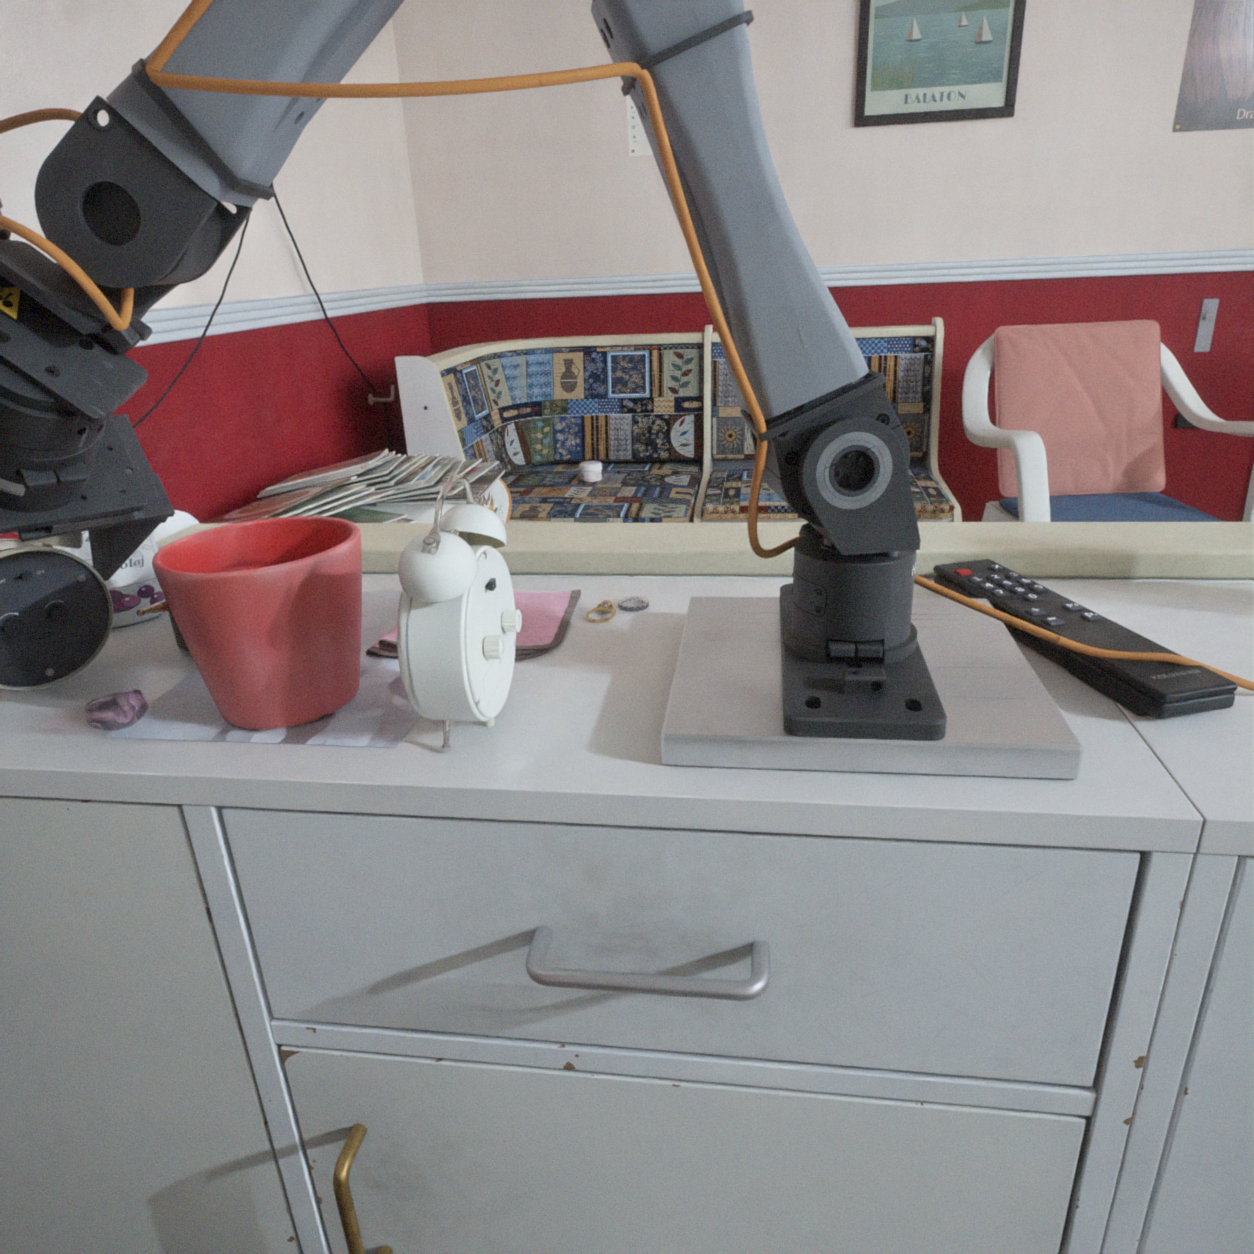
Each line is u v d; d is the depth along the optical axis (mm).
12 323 392
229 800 458
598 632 607
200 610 453
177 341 1630
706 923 448
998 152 2440
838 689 451
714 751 436
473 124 2596
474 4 2481
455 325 2821
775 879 432
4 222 361
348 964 493
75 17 1380
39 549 535
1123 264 2489
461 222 2702
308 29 353
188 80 342
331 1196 572
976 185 2477
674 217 2615
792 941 445
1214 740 445
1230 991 420
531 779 438
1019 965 431
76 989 532
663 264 2667
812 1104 484
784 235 398
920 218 2527
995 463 2750
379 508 1830
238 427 1822
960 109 2403
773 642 534
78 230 372
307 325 2089
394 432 2586
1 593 528
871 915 432
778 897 436
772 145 2510
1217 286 2488
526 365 2630
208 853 475
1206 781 413
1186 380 2240
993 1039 450
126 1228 617
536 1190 542
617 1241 550
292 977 503
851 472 440
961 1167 486
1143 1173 468
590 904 454
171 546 495
